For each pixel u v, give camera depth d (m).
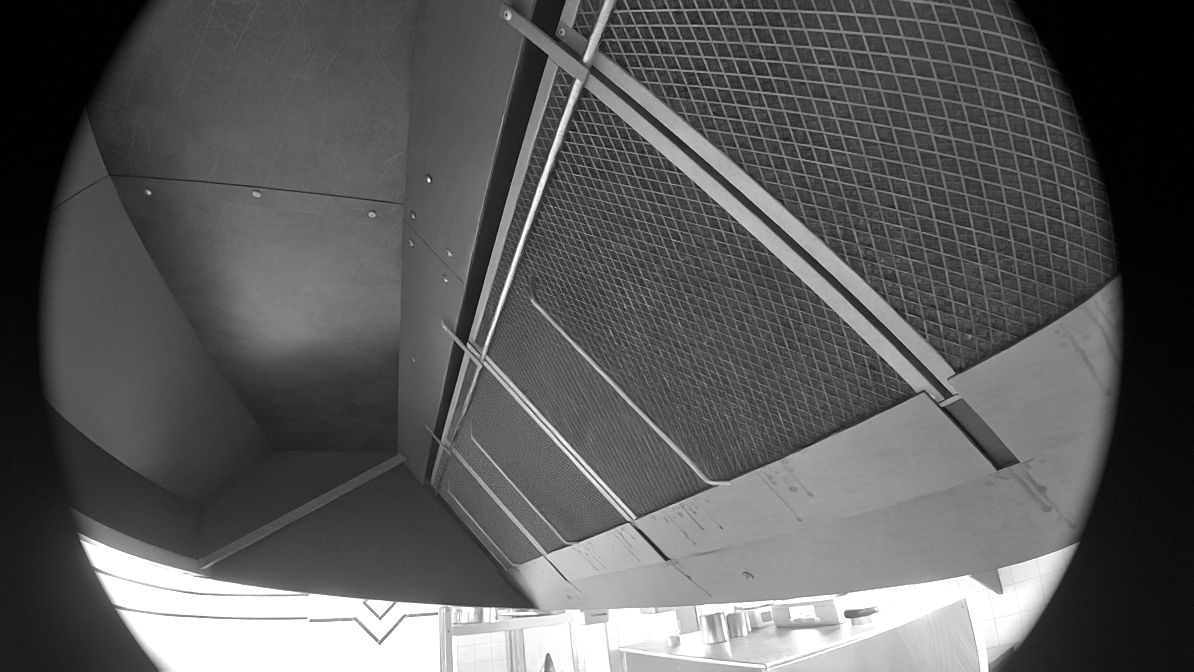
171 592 3.662
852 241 0.293
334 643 3.287
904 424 0.324
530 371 0.676
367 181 0.625
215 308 0.818
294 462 1.540
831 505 0.412
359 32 0.453
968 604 1.233
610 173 0.397
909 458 0.334
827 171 0.282
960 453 0.304
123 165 0.526
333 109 0.525
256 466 1.490
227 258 0.711
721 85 0.298
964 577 2.741
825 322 0.335
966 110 0.216
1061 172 0.197
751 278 0.358
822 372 0.357
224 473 1.348
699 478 0.536
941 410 0.300
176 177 0.563
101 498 0.821
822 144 0.276
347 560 1.446
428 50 0.455
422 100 0.504
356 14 0.437
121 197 0.568
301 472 1.532
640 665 1.501
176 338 0.841
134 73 0.428
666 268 0.409
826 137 0.272
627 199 0.399
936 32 0.207
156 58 0.423
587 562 0.919
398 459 1.576
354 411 1.306
